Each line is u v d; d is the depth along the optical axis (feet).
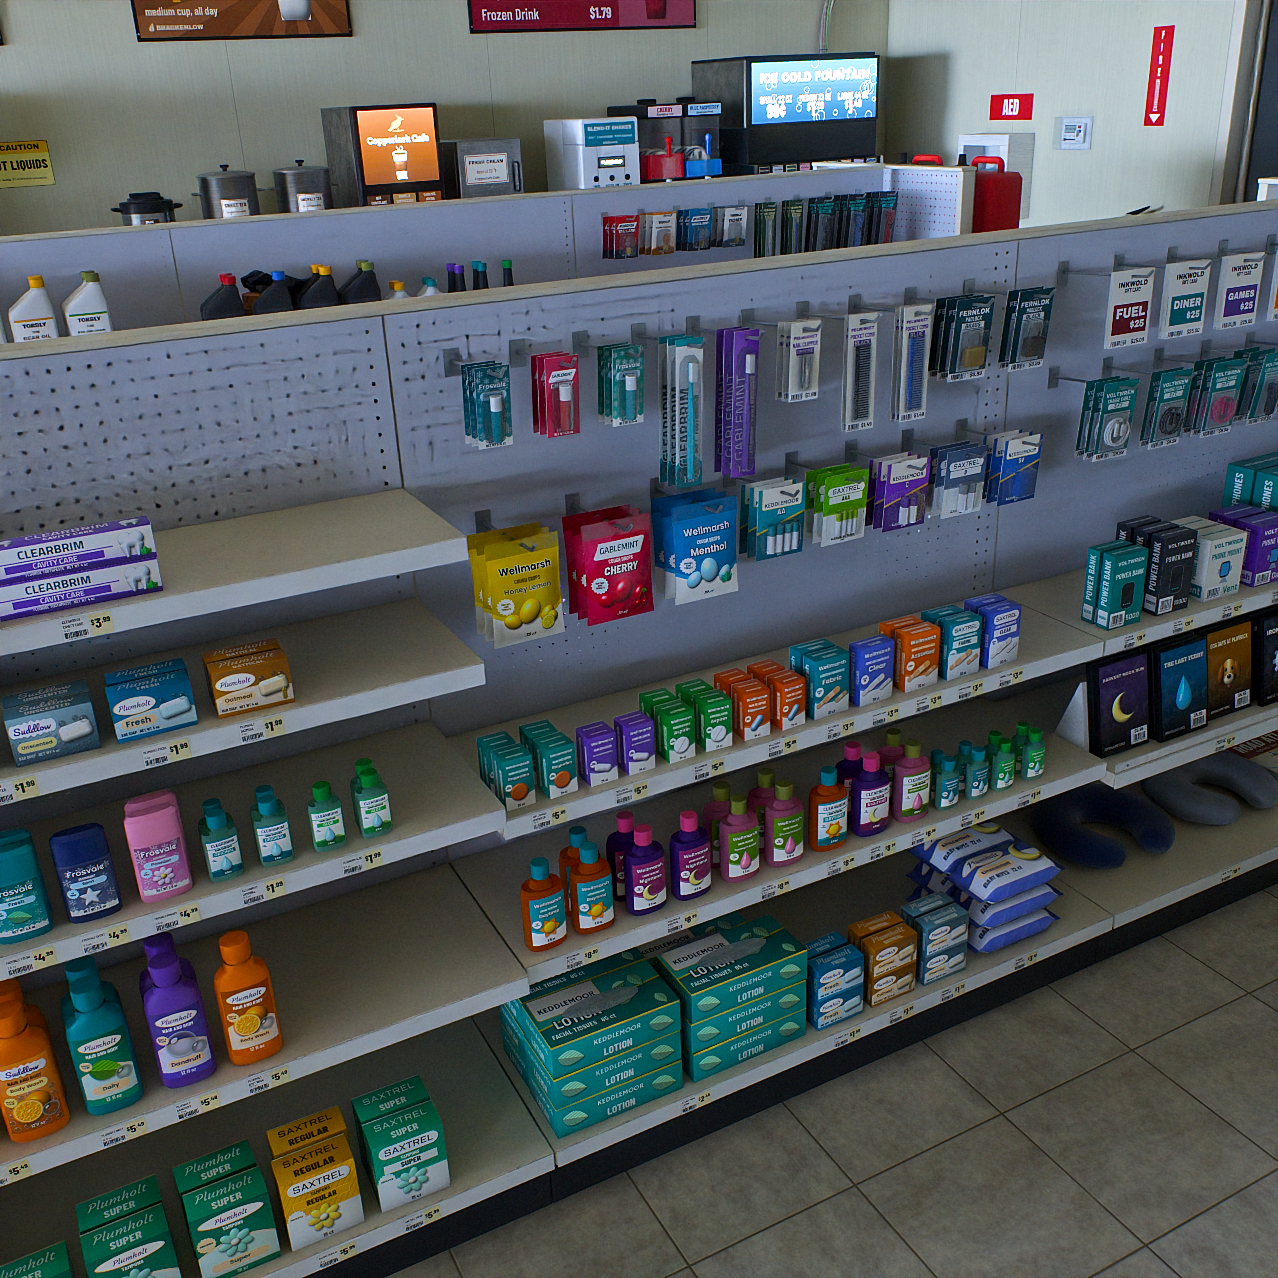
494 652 6.910
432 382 6.234
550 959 6.372
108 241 11.114
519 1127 6.732
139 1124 5.504
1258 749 9.853
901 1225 6.594
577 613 7.074
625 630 7.262
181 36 17.641
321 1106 6.940
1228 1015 7.941
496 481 6.789
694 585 6.685
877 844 7.202
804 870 6.996
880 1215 6.658
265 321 5.767
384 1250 6.379
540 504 6.737
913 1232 6.550
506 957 6.393
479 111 19.931
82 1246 5.636
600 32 20.400
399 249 12.309
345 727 6.645
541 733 6.338
